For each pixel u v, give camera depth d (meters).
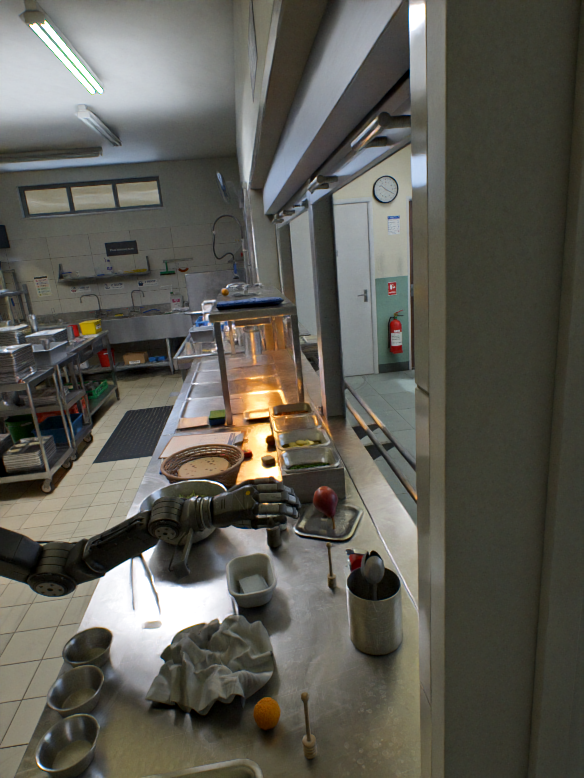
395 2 0.562
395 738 0.731
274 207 2.938
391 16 0.581
